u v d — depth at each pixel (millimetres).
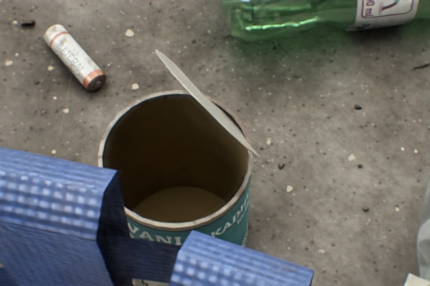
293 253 560
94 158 589
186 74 618
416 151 591
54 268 111
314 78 616
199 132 514
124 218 113
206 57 624
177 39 630
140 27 635
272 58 623
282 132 598
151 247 114
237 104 607
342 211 572
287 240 564
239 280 98
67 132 598
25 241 104
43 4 644
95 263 106
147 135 512
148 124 503
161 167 549
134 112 485
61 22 637
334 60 622
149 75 617
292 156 590
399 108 606
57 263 109
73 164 102
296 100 608
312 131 598
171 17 639
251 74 618
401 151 591
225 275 98
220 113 475
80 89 613
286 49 627
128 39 630
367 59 623
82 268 109
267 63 622
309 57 624
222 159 527
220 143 513
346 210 573
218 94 611
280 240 564
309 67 620
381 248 561
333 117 603
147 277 123
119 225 115
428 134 597
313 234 566
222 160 528
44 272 114
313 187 580
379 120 602
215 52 626
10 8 642
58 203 98
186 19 638
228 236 485
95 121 602
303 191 579
